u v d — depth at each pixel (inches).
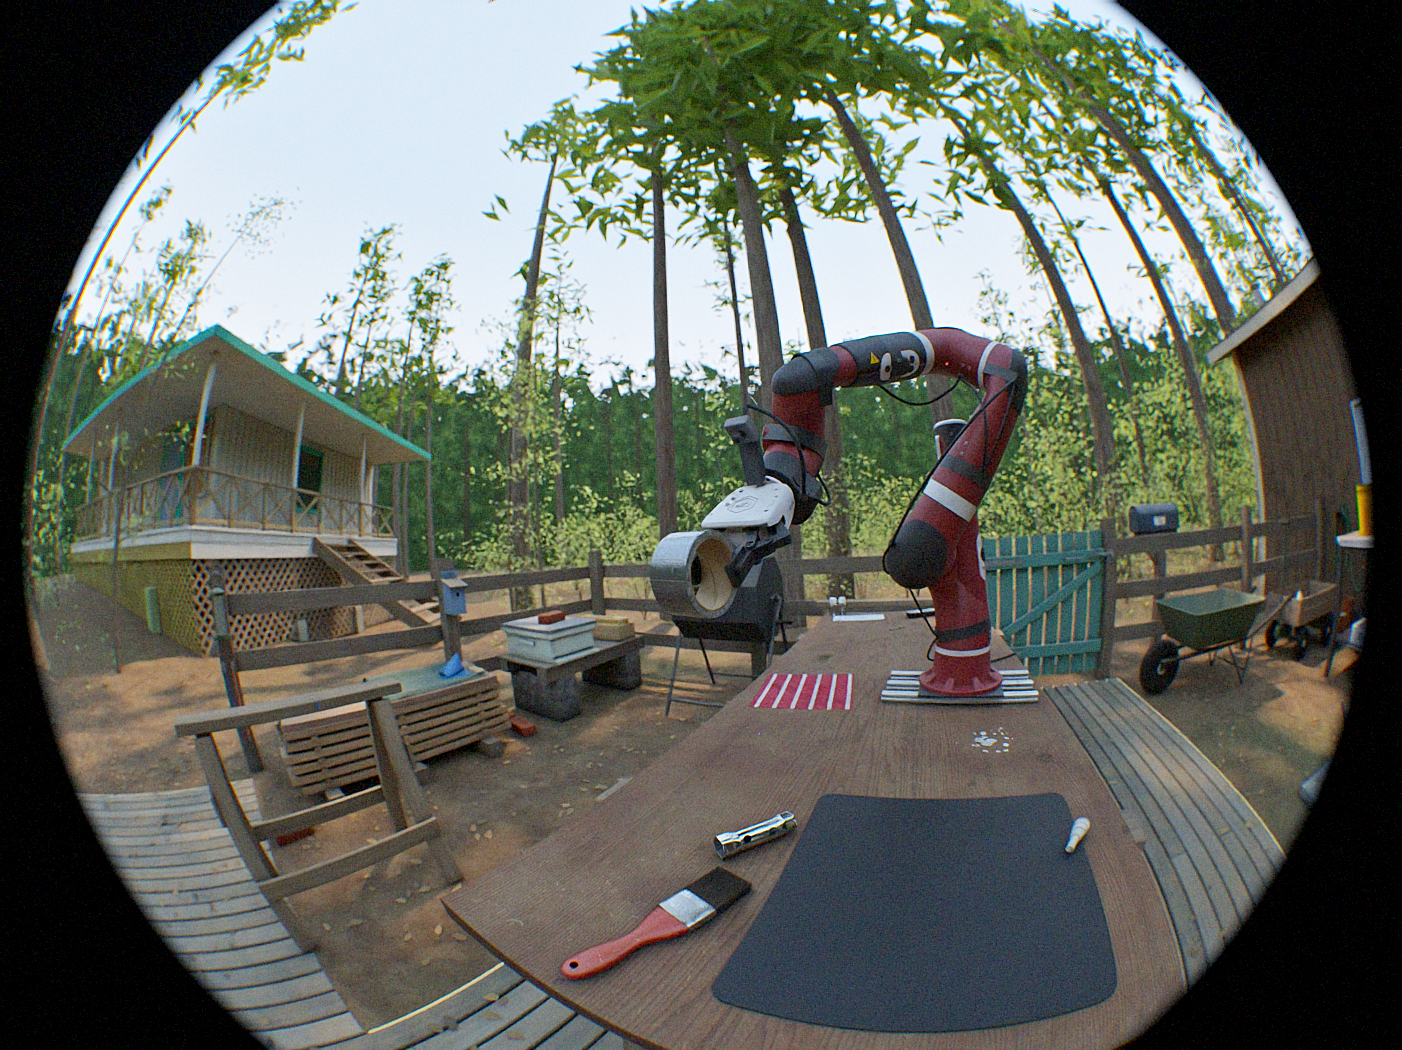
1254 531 42.68
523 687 106.53
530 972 8.11
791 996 7.28
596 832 18.17
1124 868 6.34
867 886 12.41
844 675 41.98
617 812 20.24
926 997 5.63
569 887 13.57
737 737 30.02
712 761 26.39
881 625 63.61
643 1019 6.56
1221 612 37.87
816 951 9.31
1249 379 50.41
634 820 19.48
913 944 8.38
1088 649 76.68
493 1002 18.46
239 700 43.48
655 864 15.66
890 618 68.01
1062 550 83.26
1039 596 86.41
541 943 9.80
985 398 23.62
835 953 9.01
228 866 15.60
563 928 10.88
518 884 13.23
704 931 11.15
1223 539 52.23
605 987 7.96
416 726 65.60
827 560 118.56
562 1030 16.58
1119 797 31.98
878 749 25.06
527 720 94.13
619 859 15.97
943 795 17.86
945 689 30.06
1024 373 22.06
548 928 10.74
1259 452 53.39
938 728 26.15
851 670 43.43
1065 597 81.46
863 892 12.10
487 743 77.19
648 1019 6.58
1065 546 82.81
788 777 23.30
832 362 22.51
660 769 25.51
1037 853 10.44
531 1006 19.06
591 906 12.45
